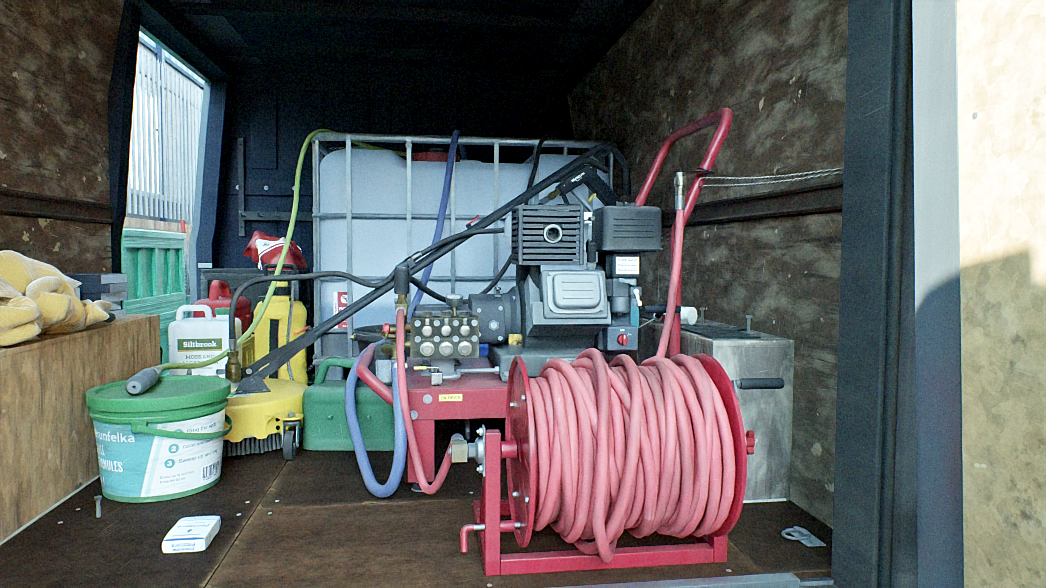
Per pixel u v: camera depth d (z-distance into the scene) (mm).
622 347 1700
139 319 1865
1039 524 704
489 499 1132
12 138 1667
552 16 2646
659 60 2240
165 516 1385
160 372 1660
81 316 1509
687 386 1082
